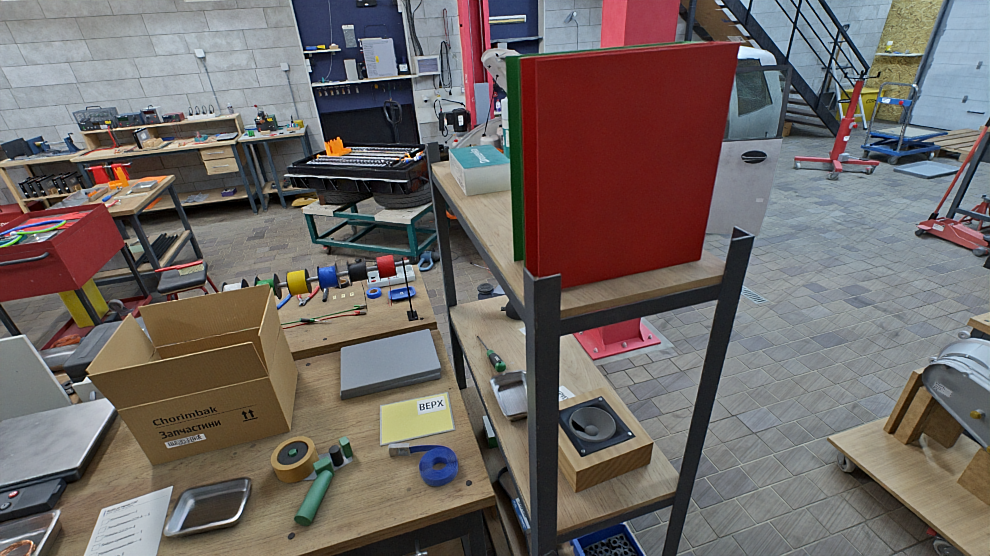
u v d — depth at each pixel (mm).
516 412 1163
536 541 887
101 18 4683
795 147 6540
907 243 3786
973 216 3815
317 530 992
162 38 4896
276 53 5249
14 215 4903
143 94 5072
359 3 5311
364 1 5315
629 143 601
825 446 2099
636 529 1812
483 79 4944
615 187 626
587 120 569
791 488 1926
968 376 1653
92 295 3194
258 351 1389
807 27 7055
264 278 3923
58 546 995
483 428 1642
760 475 1989
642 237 680
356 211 4686
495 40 5896
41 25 4579
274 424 1222
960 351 1752
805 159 5569
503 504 1377
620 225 658
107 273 3495
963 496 1717
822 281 3345
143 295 3430
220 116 5258
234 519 994
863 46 7511
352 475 1111
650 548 1745
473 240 939
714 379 798
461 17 4503
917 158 5760
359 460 1148
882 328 2828
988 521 1631
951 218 3973
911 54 7015
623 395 2457
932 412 1860
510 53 3430
